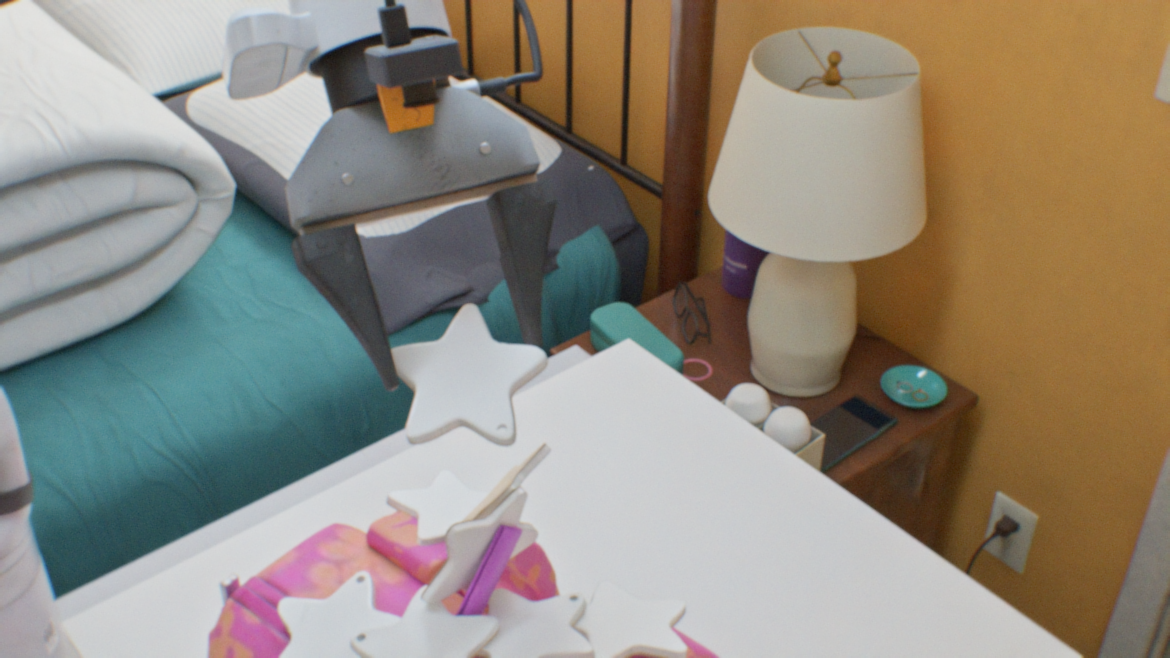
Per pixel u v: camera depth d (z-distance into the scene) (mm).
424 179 684
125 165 1876
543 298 2100
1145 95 1606
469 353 694
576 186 2189
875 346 2032
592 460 1390
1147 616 1880
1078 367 1830
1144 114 1616
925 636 1211
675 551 1290
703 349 2024
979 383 1978
